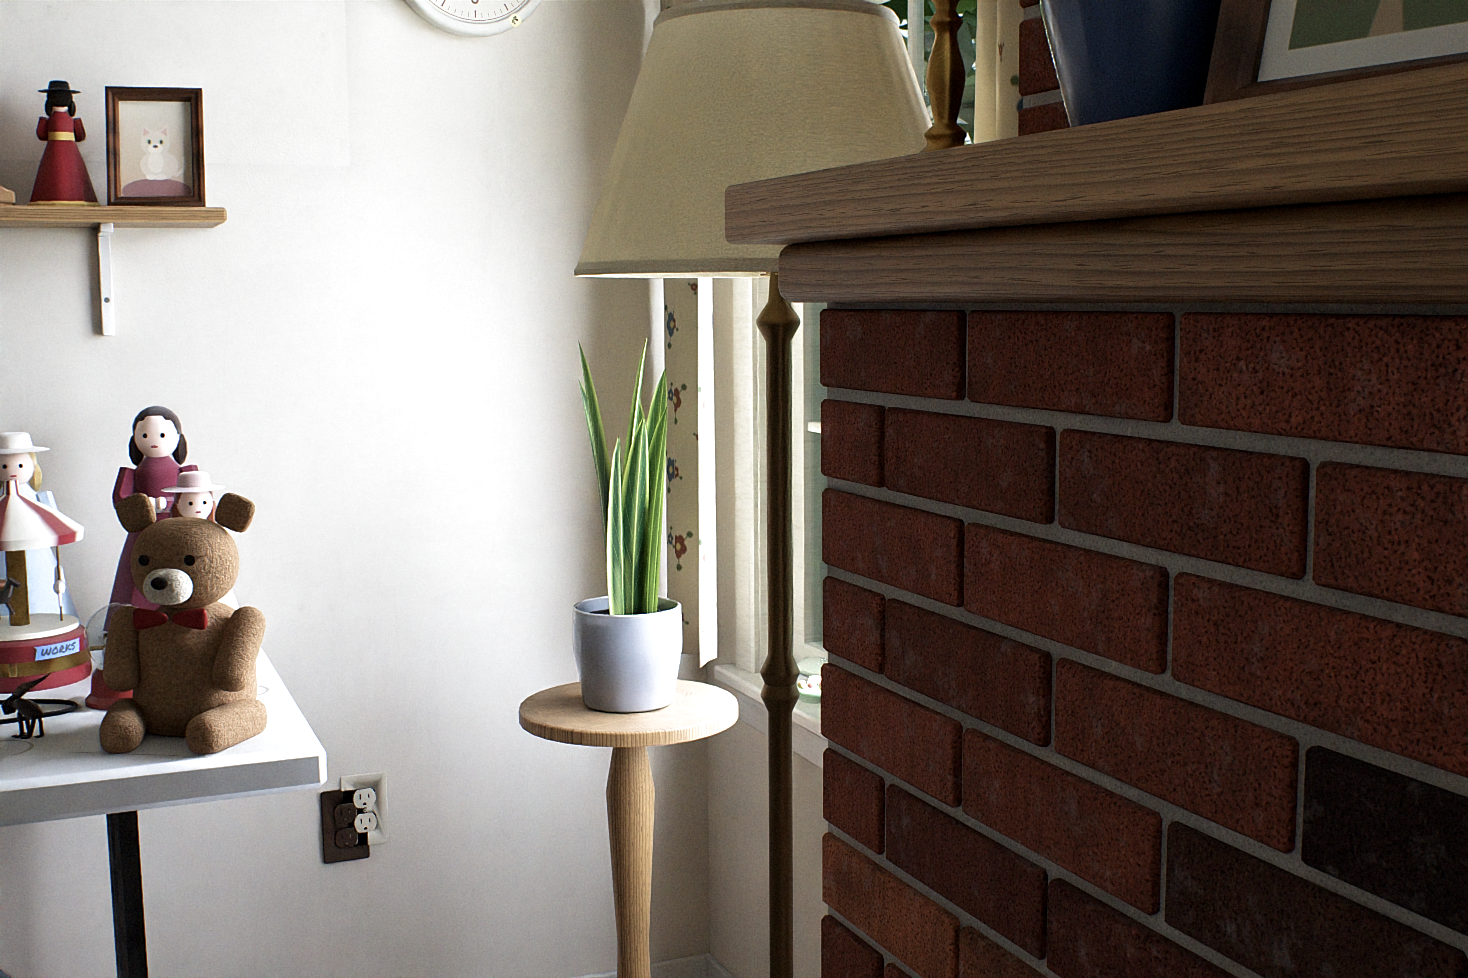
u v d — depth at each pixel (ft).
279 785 5.295
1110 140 2.546
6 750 5.313
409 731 8.037
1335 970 2.497
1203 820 2.811
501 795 8.269
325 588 7.791
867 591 3.917
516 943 8.391
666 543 8.484
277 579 7.694
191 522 5.428
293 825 7.853
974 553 3.420
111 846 7.144
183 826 7.641
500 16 7.730
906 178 3.154
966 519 3.496
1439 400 2.246
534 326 8.068
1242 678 2.663
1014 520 3.320
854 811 4.029
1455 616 2.270
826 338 4.010
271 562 7.674
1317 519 2.477
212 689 5.430
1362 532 2.392
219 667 5.367
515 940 8.387
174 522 5.421
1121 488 2.944
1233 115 2.278
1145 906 2.938
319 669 7.822
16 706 5.454
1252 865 2.668
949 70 3.757
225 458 7.536
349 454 7.767
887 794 3.865
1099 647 3.023
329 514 7.760
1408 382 2.297
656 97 4.844
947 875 3.618
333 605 7.816
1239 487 2.647
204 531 5.407
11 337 7.106
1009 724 3.332
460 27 7.639
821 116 4.668
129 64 7.177
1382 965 2.404
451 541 8.018
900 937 3.834
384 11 7.602
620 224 4.817
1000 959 3.412
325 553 7.773
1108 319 2.948
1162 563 2.879
